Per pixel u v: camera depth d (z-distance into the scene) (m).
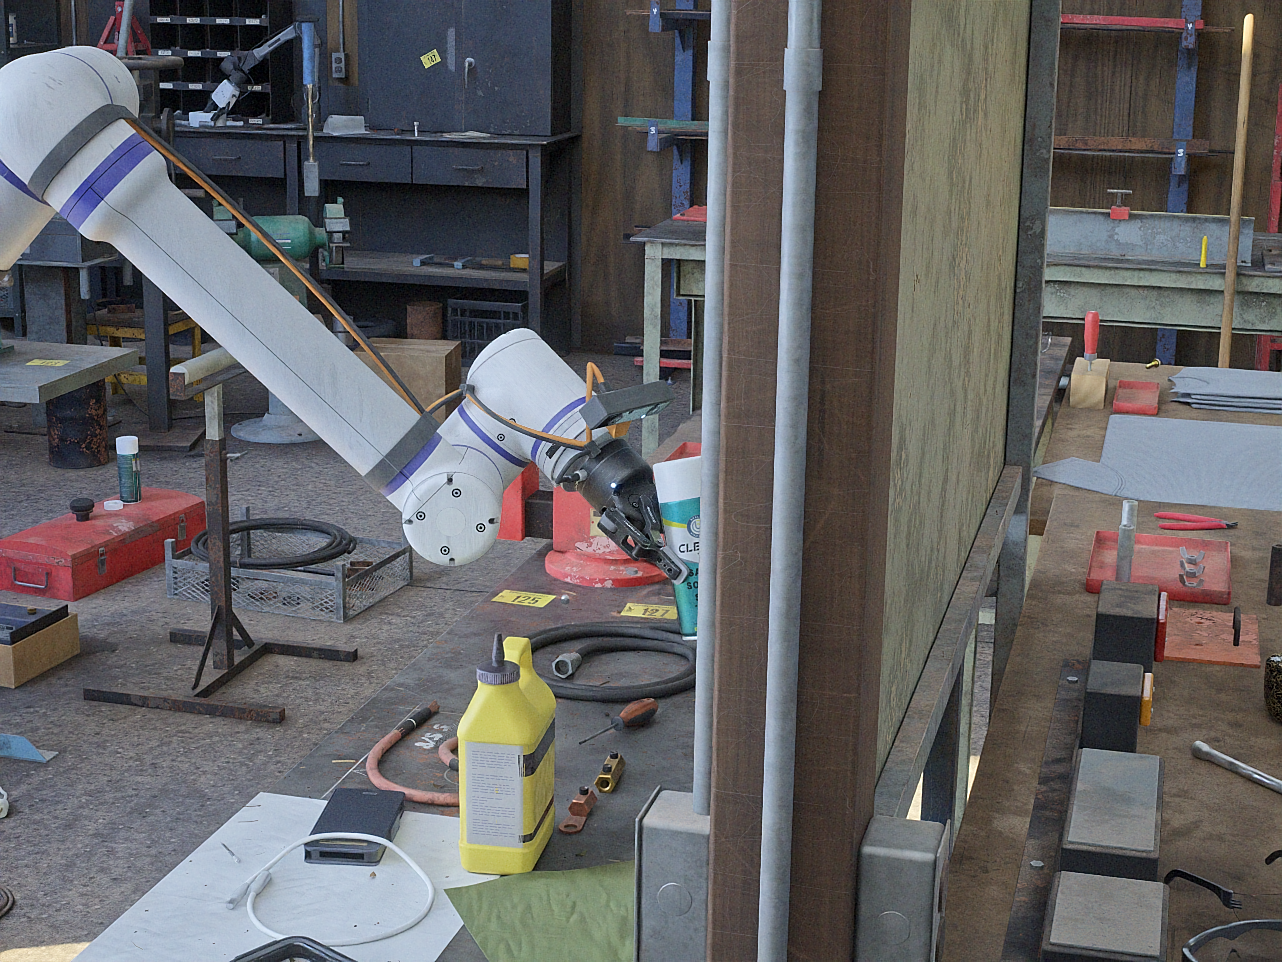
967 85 2.009
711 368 1.218
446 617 5.424
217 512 4.821
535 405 2.203
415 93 8.516
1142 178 8.118
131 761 4.442
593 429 2.144
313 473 6.851
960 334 2.128
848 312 1.152
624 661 2.571
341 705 4.790
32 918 3.720
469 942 1.843
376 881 1.957
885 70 1.116
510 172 8.322
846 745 1.215
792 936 1.254
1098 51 8.045
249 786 4.323
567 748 2.291
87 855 3.982
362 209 9.001
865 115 1.123
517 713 1.925
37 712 4.711
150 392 7.238
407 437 2.100
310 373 2.074
